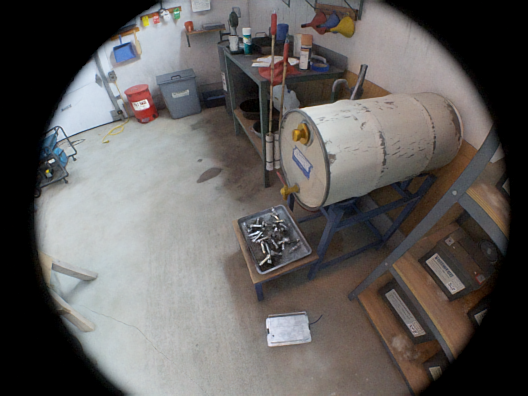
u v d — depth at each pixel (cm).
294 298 119.9
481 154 37.2
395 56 91.1
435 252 66.5
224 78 208.8
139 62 227.1
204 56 252.9
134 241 143.8
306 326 103.2
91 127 251.5
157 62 236.1
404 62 88.1
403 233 124.0
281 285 124.8
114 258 134.9
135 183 182.2
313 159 65.8
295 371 96.4
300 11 143.2
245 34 133.7
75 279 123.6
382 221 137.6
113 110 249.7
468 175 41.6
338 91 133.1
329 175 58.0
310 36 104.6
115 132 243.1
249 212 160.3
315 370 96.4
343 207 148.2
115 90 237.2
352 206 150.0
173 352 100.9
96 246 140.5
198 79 272.0
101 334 103.4
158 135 233.2
